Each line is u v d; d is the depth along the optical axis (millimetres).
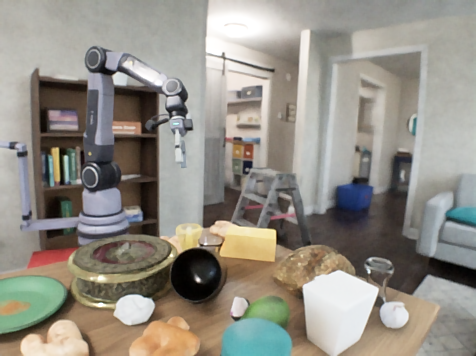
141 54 2210
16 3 1568
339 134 4306
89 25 1909
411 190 3102
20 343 387
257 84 5410
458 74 2664
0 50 1564
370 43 3303
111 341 423
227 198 4711
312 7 2818
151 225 2268
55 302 482
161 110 2401
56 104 1832
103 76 828
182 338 394
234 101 5545
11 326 403
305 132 3685
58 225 864
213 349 425
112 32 2028
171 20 2336
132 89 1927
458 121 2711
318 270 560
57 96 1829
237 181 5654
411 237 3116
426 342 1423
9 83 1635
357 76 4472
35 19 1668
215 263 607
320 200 3977
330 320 404
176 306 532
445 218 2356
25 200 801
